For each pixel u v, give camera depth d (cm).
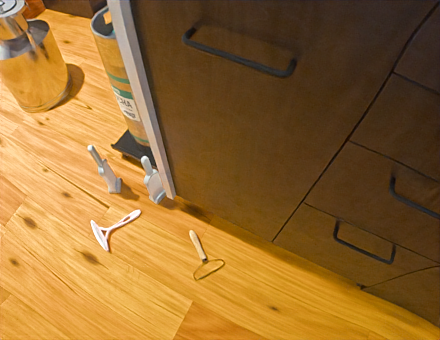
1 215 112.1
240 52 42.1
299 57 38.0
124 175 125.5
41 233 109.3
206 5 38.3
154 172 103.7
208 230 112.8
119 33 47.9
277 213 80.0
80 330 90.4
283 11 33.9
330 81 38.6
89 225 112.4
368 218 60.3
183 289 100.7
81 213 115.1
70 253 105.8
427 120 34.9
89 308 95.1
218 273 104.1
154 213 116.1
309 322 95.1
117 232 111.3
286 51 38.3
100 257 105.7
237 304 98.4
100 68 164.3
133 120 102.3
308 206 68.6
